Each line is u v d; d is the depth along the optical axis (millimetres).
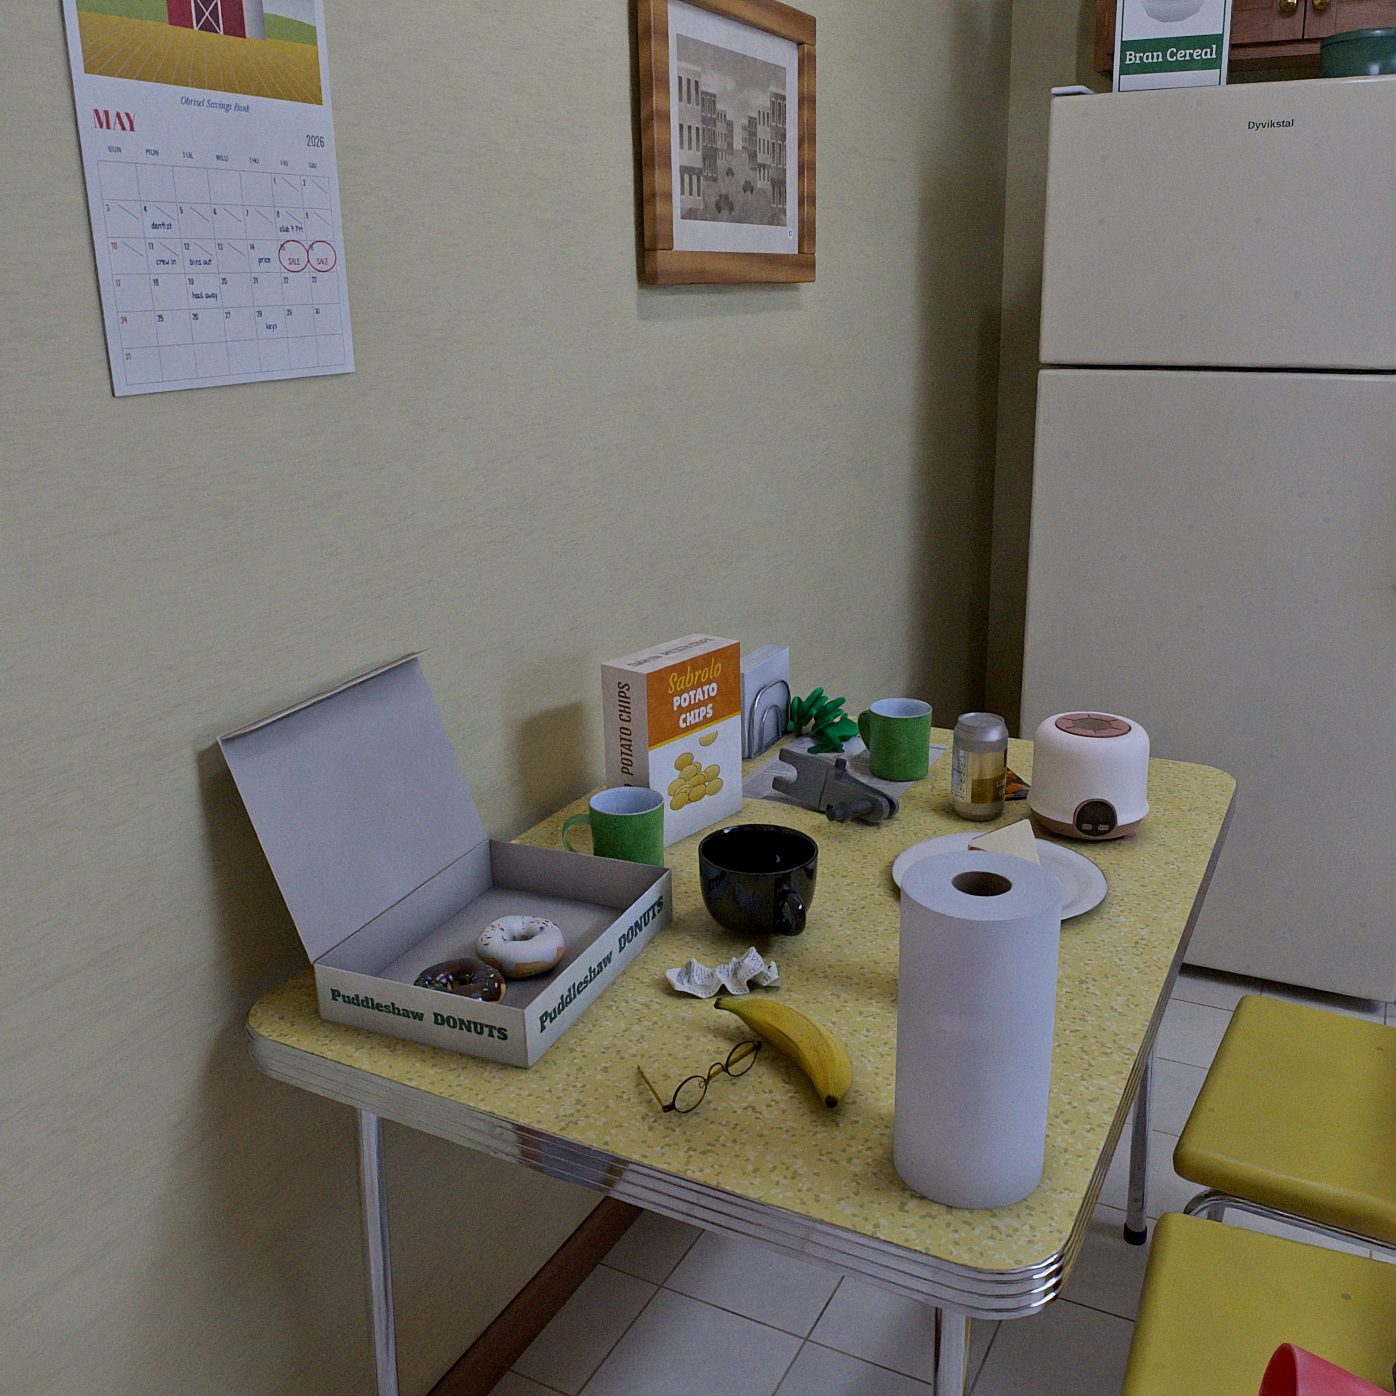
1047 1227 907
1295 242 2204
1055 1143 996
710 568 1998
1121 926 1329
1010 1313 875
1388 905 2430
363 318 1276
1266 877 2524
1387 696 2332
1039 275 3154
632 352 1724
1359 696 2355
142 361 1053
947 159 2734
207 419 1123
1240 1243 1273
